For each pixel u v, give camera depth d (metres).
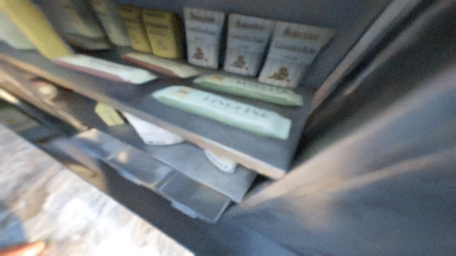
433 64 0.075
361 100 0.228
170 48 0.484
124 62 0.442
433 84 0.068
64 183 0.462
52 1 0.741
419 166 0.117
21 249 0.309
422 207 0.150
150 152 0.520
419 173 0.124
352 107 0.242
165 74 0.390
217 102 0.261
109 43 0.595
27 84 0.628
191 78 0.402
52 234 0.364
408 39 0.212
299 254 0.773
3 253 0.296
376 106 0.099
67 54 0.393
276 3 0.368
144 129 0.456
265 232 0.740
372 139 0.099
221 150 0.223
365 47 0.327
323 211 0.261
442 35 0.151
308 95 0.400
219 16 0.365
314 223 0.326
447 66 0.067
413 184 0.134
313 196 0.233
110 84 0.323
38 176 0.470
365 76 0.275
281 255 0.928
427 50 0.158
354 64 0.388
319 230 0.346
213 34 0.397
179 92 0.276
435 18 0.182
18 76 0.597
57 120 1.431
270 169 0.198
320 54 0.405
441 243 0.179
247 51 0.396
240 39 0.383
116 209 0.422
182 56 0.538
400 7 0.267
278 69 0.372
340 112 0.277
